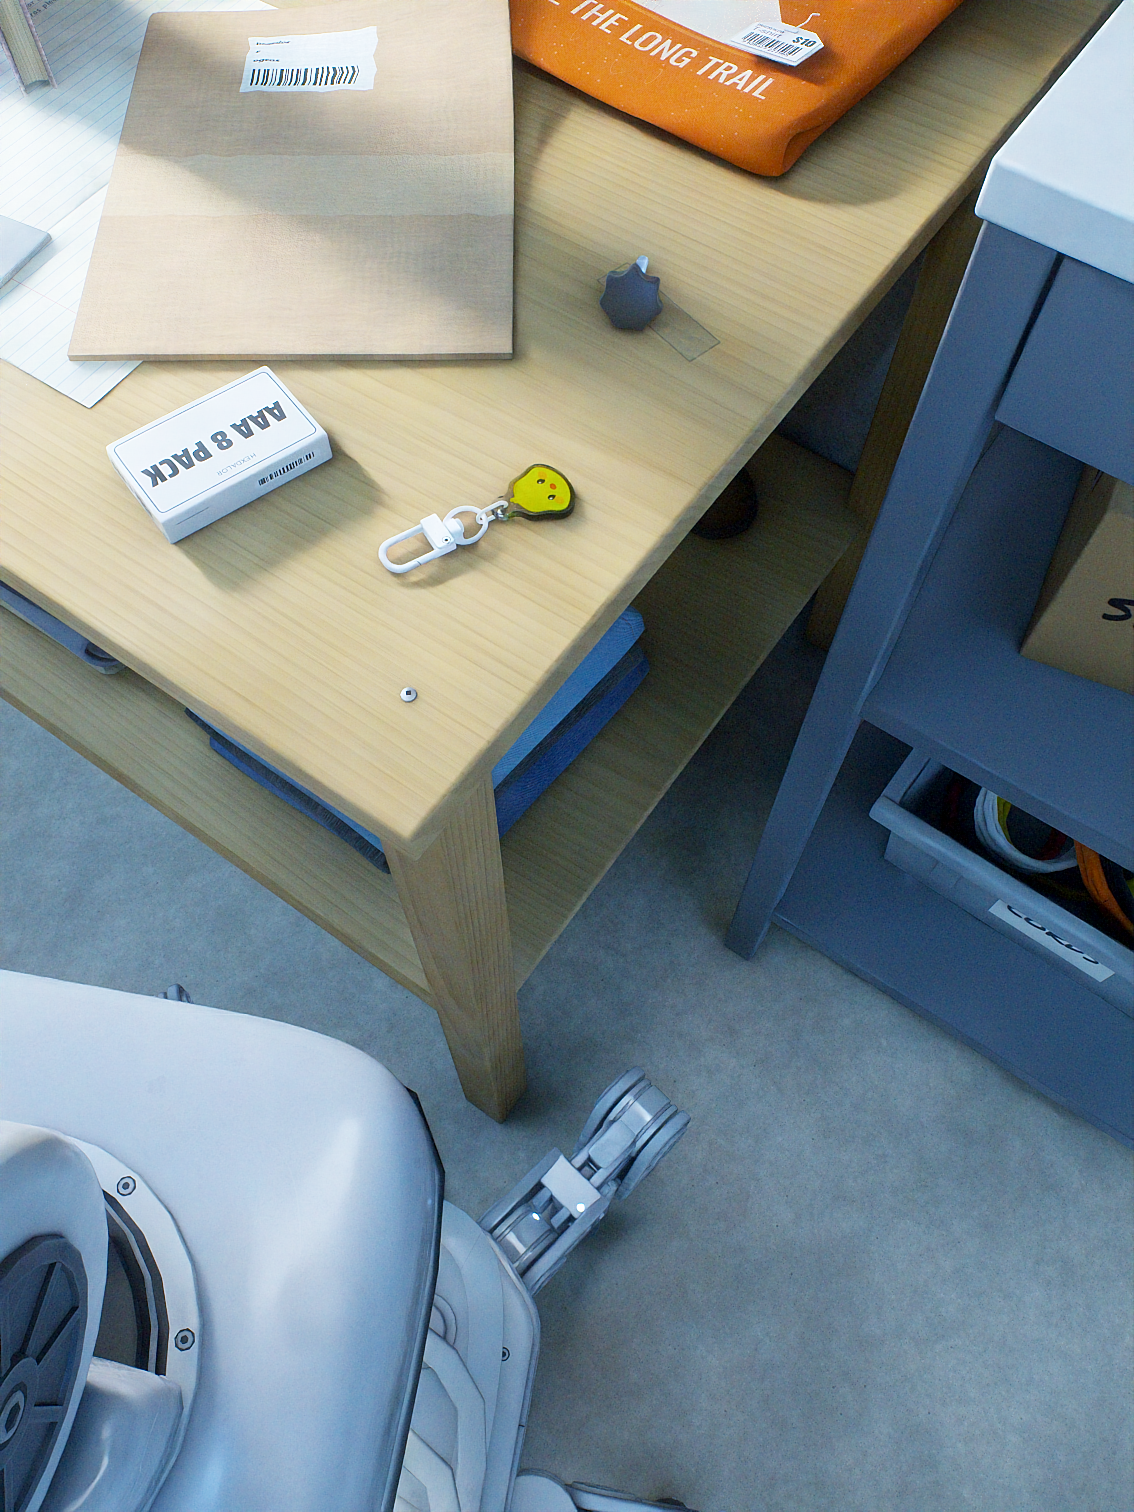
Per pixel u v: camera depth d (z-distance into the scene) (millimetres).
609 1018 1211
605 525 544
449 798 484
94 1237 288
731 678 1116
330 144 658
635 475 558
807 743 848
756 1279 1099
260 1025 407
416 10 695
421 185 644
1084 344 489
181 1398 337
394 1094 397
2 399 578
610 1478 1026
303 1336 355
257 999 1218
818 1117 1167
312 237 624
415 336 592
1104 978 1044
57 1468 294
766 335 600
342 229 627
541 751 1020
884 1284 1098
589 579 530
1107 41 482
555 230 635
